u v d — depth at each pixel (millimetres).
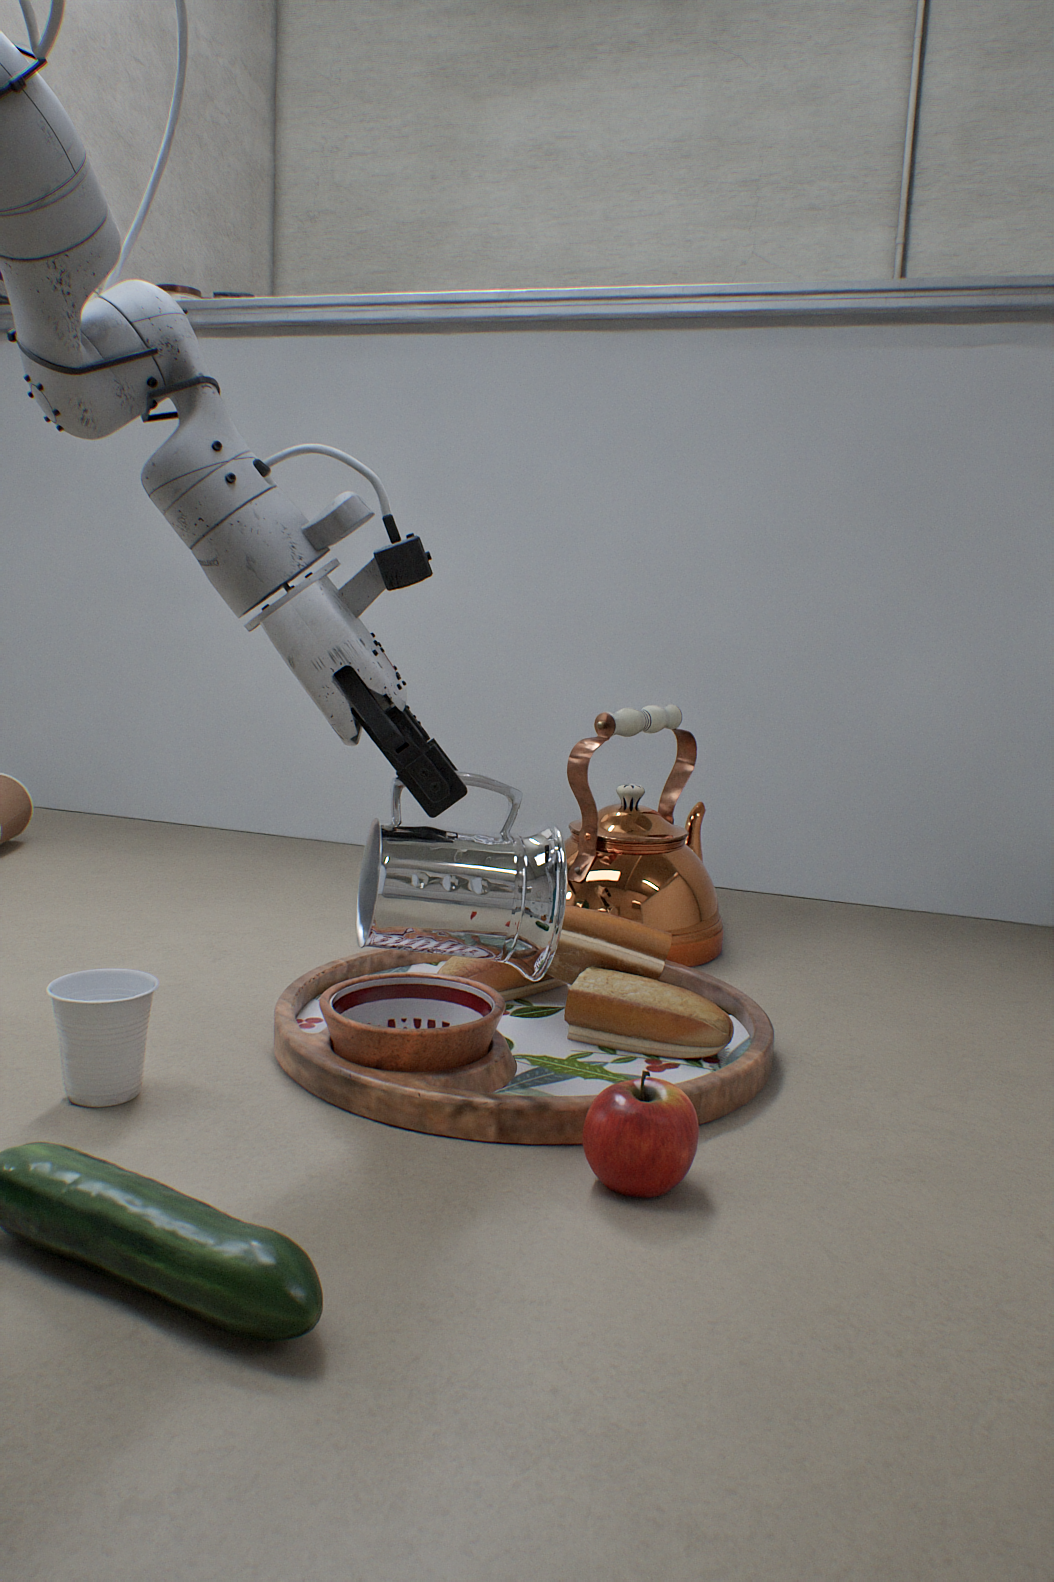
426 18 3829
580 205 3764
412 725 818
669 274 3712
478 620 1570
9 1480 476
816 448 1415
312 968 1125
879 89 3471
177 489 769
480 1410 530
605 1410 534
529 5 3730
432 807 840
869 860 1459
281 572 780
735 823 1503
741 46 3565
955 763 1414
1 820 1492
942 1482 500
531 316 1470
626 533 1496
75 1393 528
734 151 3609
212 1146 764
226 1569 438
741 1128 827
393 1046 817
